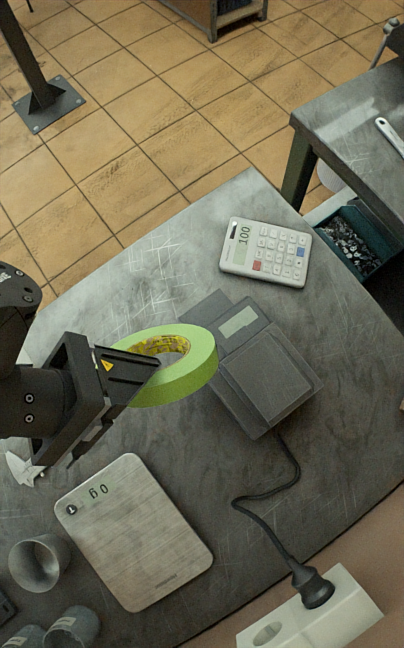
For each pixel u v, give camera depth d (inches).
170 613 21.74
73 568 22.64
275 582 21.96
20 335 9.27
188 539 22.17
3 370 9.45
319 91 70.15
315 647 12.83
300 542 22.40
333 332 25.22
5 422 10.25
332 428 23.88
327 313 25.52
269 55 73.01
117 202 66.26
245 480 23.47
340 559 19.92
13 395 10.35
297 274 25.55
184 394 15.11
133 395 12.60
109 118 70.81
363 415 23.93
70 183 67.78
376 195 26.43
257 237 26.20
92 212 66.10
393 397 24.06
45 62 76.27
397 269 48.82
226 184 28.02
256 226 26.37
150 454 24.11
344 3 77.11
